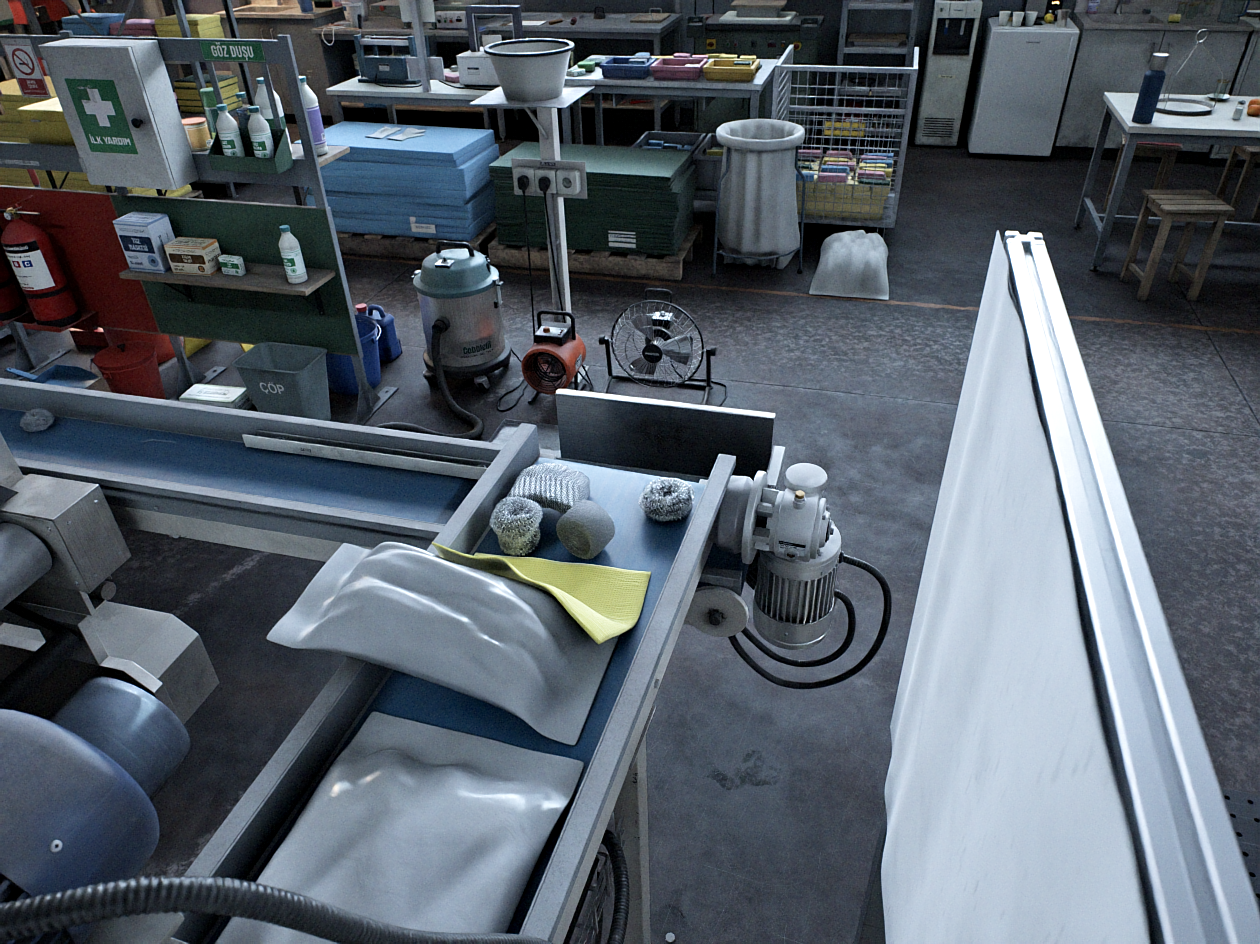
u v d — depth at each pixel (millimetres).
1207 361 3824
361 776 958
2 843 519
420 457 1791
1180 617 2563
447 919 823
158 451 1881
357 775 962
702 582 1498
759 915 1873
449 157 4685
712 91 4753
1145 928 272
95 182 3176
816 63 6605
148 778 1728
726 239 4667
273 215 3222
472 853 874
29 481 1666
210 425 1908
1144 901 297
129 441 1917
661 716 2314
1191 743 327
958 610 708
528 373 3625
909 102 4527
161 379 3739
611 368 3705
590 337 4167
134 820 582
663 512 1331
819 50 6707
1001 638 545
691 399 3666
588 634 1150
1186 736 329
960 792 609
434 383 3782
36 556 1582
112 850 568
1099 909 313
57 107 3340
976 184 5927
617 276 4770
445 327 3534
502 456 1413
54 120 3318
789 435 3420
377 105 7284
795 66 4575
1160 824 300
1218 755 2173
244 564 2864
